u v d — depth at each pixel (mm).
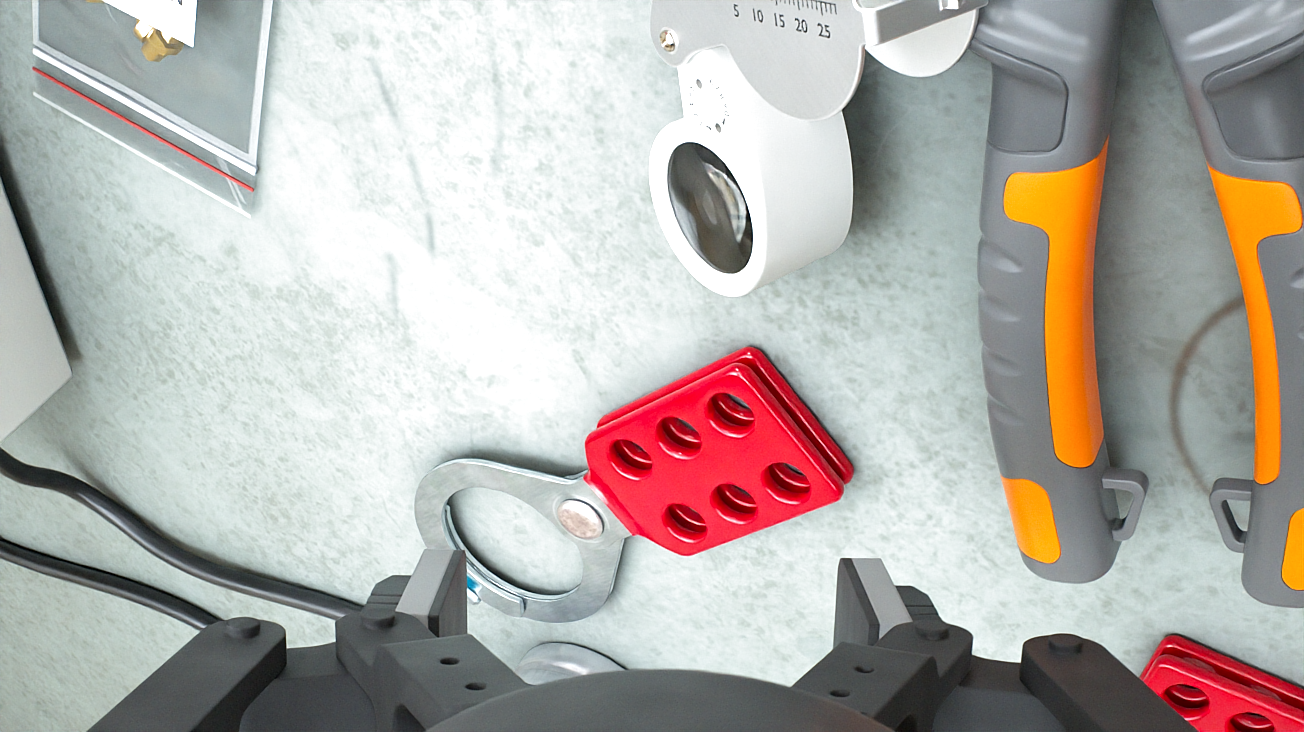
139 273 392
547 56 293
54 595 532
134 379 423
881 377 304
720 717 122
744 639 370
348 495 408
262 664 201
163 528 465
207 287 383
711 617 371
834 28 215
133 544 480
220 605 477
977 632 334
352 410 385
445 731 130
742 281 266
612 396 341
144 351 412
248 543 446
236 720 191
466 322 347
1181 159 247
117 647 532
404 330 358
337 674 209
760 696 128
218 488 436
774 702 128
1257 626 298
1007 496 281
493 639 418
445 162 321
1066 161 234
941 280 284
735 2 231
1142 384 277
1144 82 242
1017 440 269
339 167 336
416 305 351
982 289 259
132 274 394
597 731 120
